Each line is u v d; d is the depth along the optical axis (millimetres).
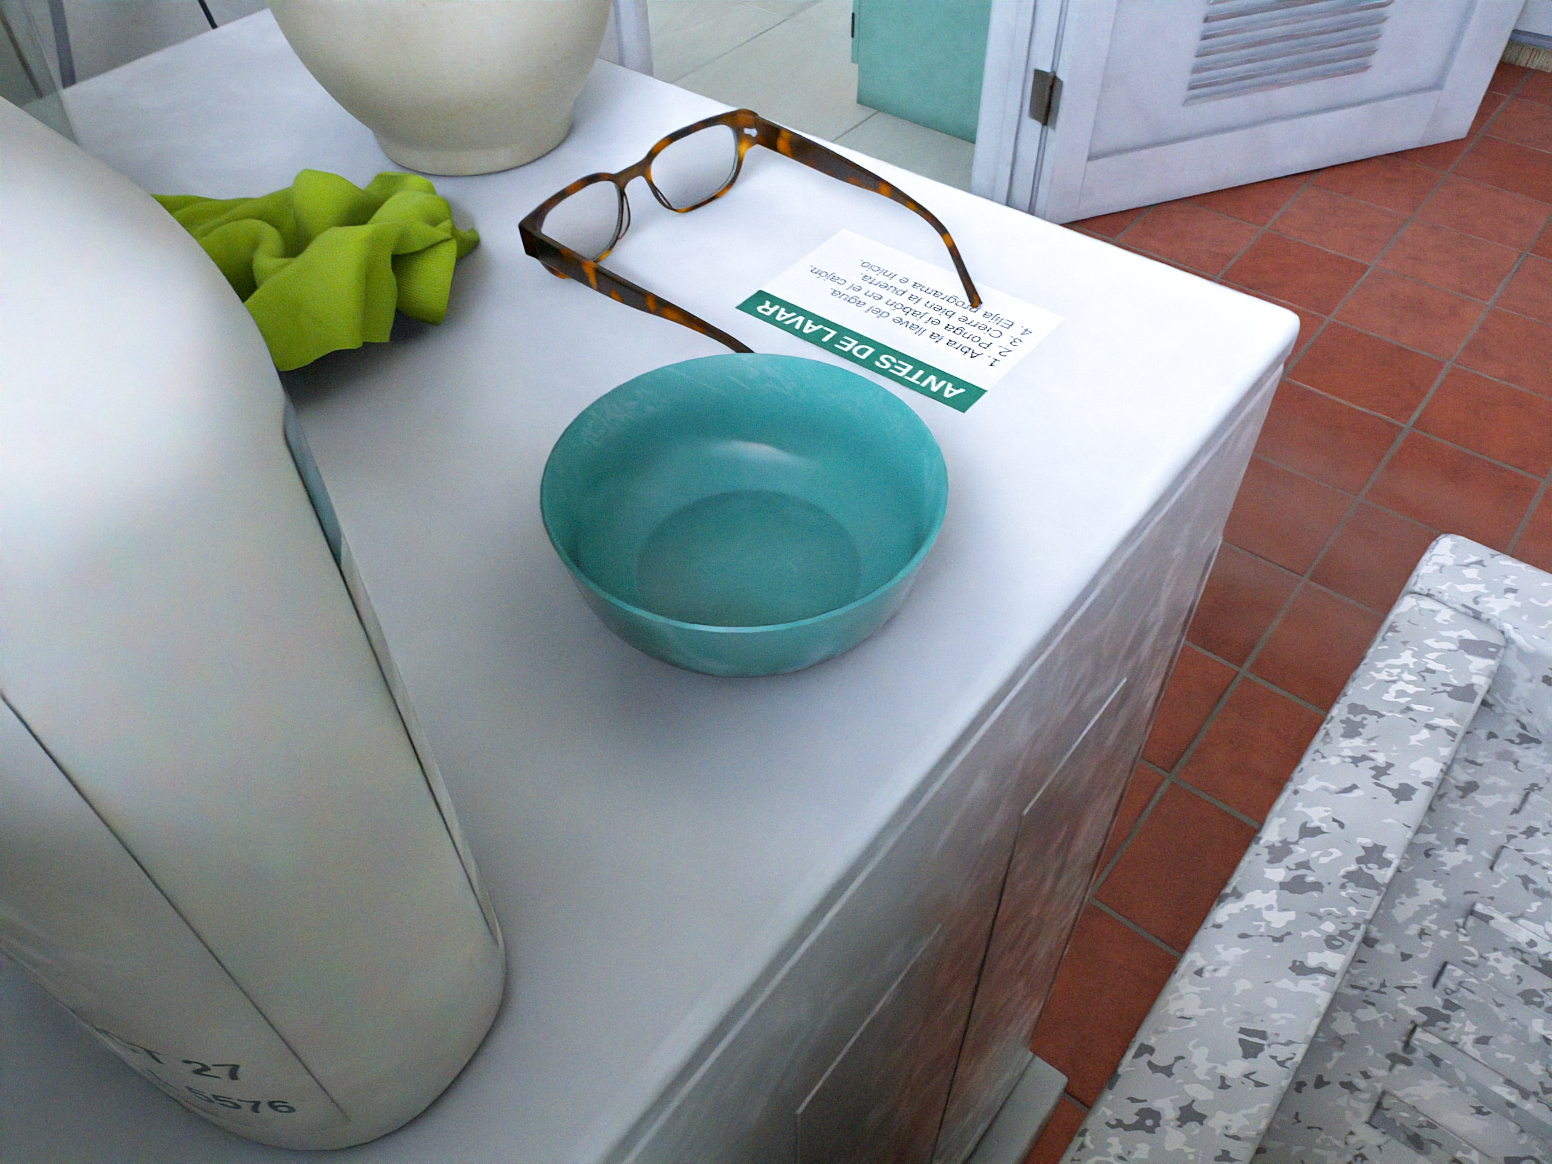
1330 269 2166
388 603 381
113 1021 219
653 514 395
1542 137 2476
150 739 159
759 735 344
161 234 157
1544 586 444
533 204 543
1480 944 410
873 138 2522
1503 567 451
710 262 509
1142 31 2045
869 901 355
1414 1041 390
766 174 557
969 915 499
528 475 420
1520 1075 385
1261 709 1514
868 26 2489
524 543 398
